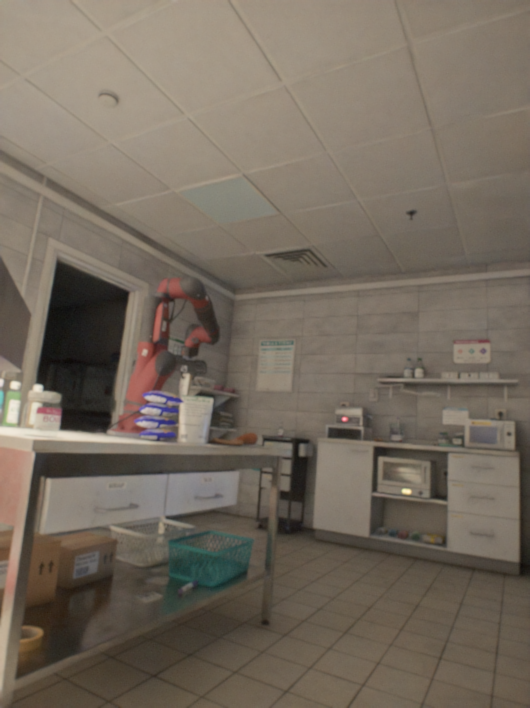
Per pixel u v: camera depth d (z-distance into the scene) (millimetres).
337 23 1859
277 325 5088
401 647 1923
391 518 4101
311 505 4498
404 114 2353
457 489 3476
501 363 3924
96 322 6558
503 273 4026
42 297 3211
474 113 2295
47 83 2326
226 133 2632
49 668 1103
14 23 1965
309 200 3306
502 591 2819
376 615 2279
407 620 2239
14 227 3042
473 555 3394
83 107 2495
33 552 1460
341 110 2368
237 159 2879
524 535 3594
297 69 2121
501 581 3045
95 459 1244
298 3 1784
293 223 3698
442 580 2984
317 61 2065
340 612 2286
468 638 2060
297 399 4795
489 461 3408
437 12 1765
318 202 3323
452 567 3341
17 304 423
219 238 4085
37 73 2260
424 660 1813
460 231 3581
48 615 1394
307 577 2843
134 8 1860
